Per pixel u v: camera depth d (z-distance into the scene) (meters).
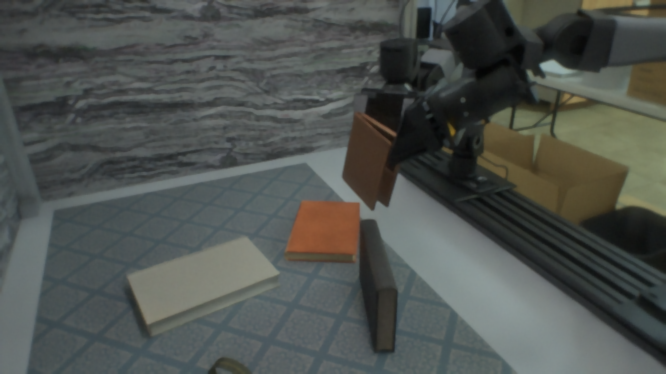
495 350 0.750
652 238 1.897
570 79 2.344
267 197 1.227
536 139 3.652
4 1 1.025
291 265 0.959
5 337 0.790
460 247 1.010
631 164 3.209
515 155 2.328
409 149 0.656
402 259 0.973
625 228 1.955
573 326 0.795
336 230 1.032
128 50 1.163
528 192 1.968
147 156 1.286
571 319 0.810
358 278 0.918
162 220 1.128
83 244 1.040
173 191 1.265
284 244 1.029
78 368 0.728
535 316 0.818
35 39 1.075
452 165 1.187
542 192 1.895
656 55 0.532
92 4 1.093
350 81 1.450
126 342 0.775
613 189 1.952
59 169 1.206
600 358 0.732
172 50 1.204
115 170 1.265
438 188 1.159
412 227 1.086
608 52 0.537
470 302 0.853
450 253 0.991
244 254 0.944
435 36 0.987
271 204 1.192
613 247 0.932
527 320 0.809
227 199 1.220
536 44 0.547
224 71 1.280
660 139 3.619
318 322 0.811
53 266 0.968
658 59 0.535
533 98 0.572
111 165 1.256
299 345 0.764
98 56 1.141
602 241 0.951
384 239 1.042
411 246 1.016
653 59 0.535
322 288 0.893
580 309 0.832
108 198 1.236
